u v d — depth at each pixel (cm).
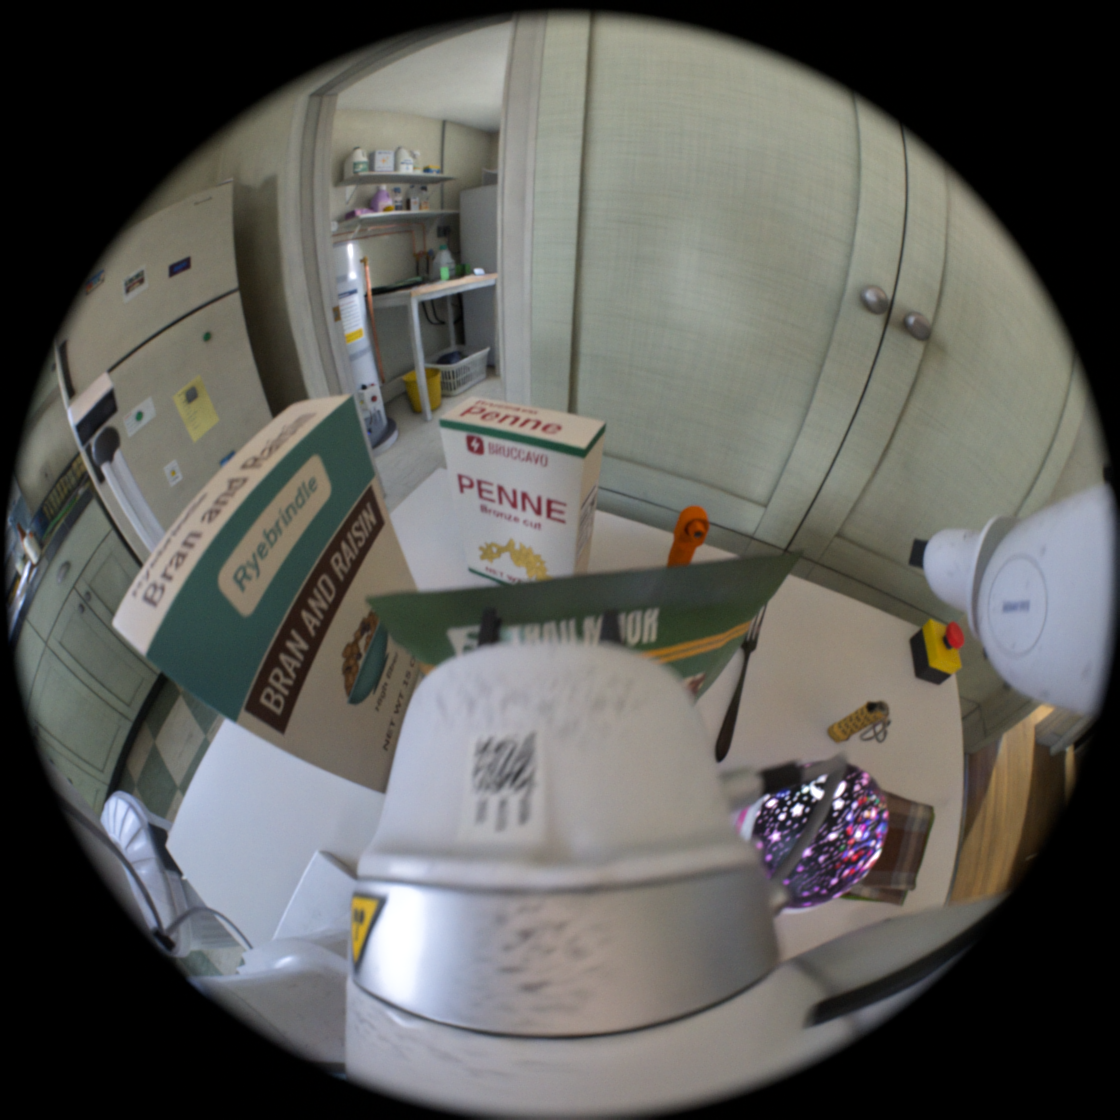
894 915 12.2
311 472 15.8
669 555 42.5
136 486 11.6
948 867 12.8
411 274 202.9
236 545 11.3
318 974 7.3
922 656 32.2
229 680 10.8
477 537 36.8
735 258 26.7
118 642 58.5
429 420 222.7
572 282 35.6
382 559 25.0
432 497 51.2
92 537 43.0
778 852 14.8
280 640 14.5
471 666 7.6
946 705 28.8
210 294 50.8
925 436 27.9
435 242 202.2
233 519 10.9
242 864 16.4
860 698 31.7
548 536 32.5
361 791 25.2
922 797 21.5
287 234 60.6
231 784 21.9
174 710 81.6
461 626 13.0
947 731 26.2
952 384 21.1
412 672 31.8
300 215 55.7
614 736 6.0
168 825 31.0
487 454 28.5
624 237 29.7
